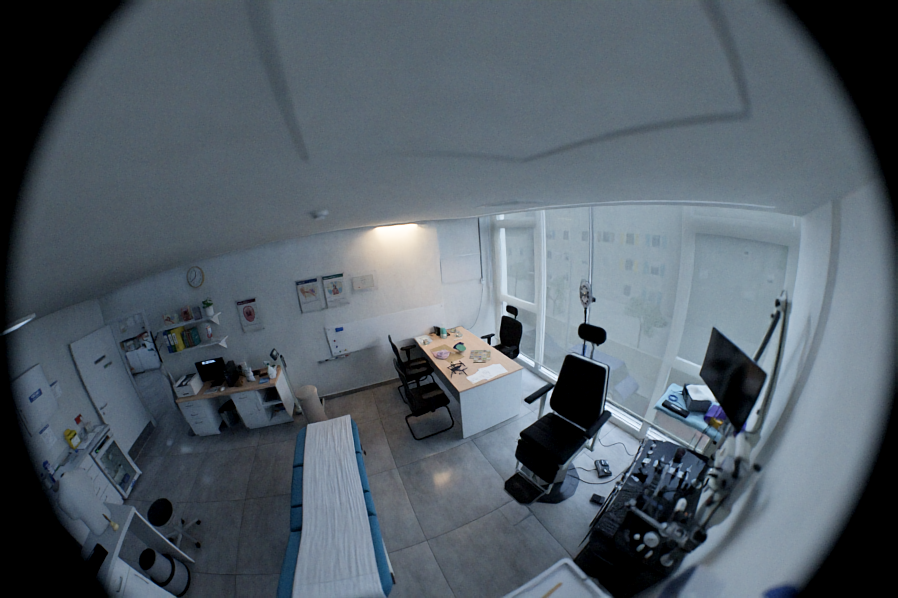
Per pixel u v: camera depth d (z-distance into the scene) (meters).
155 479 1.310
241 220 0.862
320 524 1.148
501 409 2.877
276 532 1.391
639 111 0.268
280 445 2.532
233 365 2.712
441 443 2.698
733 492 0.374
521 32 0.145
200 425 2.278
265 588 0.826
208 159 0.260
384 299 3.659
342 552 0.918
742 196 0.604
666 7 0.061
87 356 0.996
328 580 0.696
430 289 3.940
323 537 1.034
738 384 0.671
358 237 3.286
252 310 2.816
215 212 0.588
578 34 0.135
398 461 2.444
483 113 0.344
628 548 0.707
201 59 0.079
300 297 3.097
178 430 2.303
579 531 1.420
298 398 2.752
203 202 0.449
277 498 1.770
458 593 1.070
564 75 0.215
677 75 0.146
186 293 2.298
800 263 0.541
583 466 2.086
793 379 0.397
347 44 0.142
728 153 0.291
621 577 0.695
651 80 0.177
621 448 2.167
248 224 1.014
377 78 0.213
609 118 0.320
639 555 0.644
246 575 0.865
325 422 2.270
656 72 0.157
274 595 0.797
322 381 3.500
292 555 0.838
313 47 0.132
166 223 0.458
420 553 1.418
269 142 0.300
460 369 2.939
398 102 0.282
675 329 1.774
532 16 0.121
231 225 0.895
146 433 1.854
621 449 2.154
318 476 1.569
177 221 0.495
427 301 3.965
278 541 1.307
